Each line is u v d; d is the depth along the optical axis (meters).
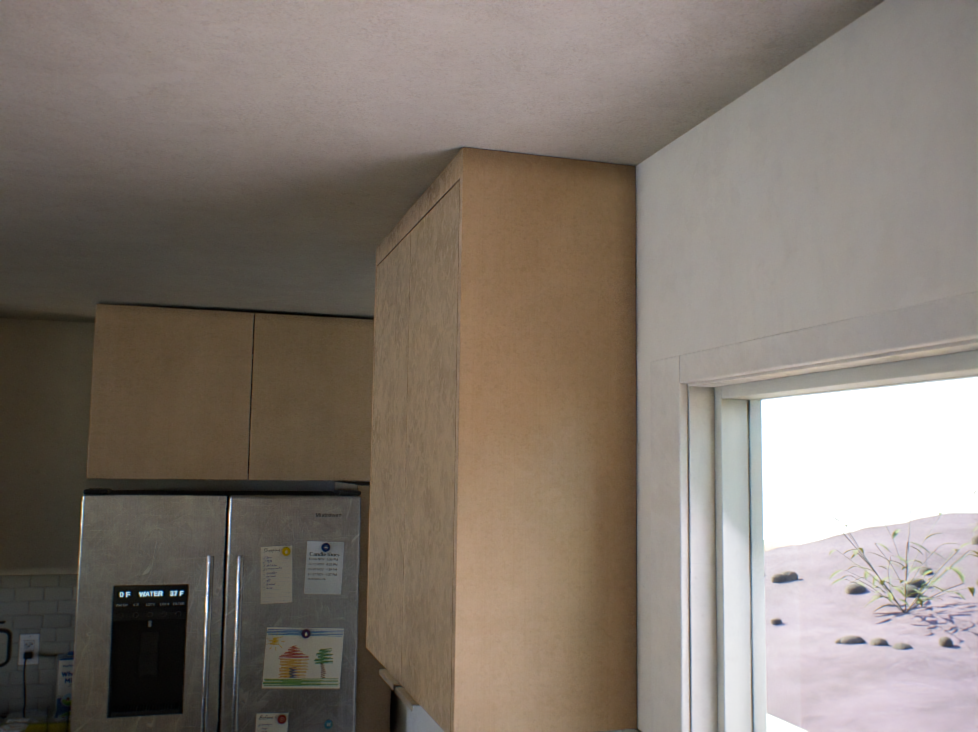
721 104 1.461
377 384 2.360
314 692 3.257
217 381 3.420
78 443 3.834
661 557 1.571
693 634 1.501
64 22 1.218
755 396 1.471
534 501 1.646
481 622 1.600
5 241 2.454
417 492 1.893
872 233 1.134
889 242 1.105
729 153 1.452
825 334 1.185
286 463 3.462
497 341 1.654
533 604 1.629
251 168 1.813
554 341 1.684
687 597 1.508
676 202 1.608
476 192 1.668
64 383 3.840
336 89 1.424
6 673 3.677
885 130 1.120
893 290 1.096
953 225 1.012
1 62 1.343
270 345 3.485
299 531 3.292
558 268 1.699
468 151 1.671
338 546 3.325
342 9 1.172
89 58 1.326
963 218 0.999
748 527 1.524
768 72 1.341
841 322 1.157
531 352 1.670
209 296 3.231
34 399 3.803
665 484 1.569
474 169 1.671
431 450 1.797
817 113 1.246
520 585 1.625
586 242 1.720
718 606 1.512
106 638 3.087
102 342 3.322
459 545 1.601
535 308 1.680
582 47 1.269
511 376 1.655
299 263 2.674
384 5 1.160
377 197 1.999
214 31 1.237
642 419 1.695
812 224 1.246
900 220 1.089
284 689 3.229
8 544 3.728
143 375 3.350
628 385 1.717
